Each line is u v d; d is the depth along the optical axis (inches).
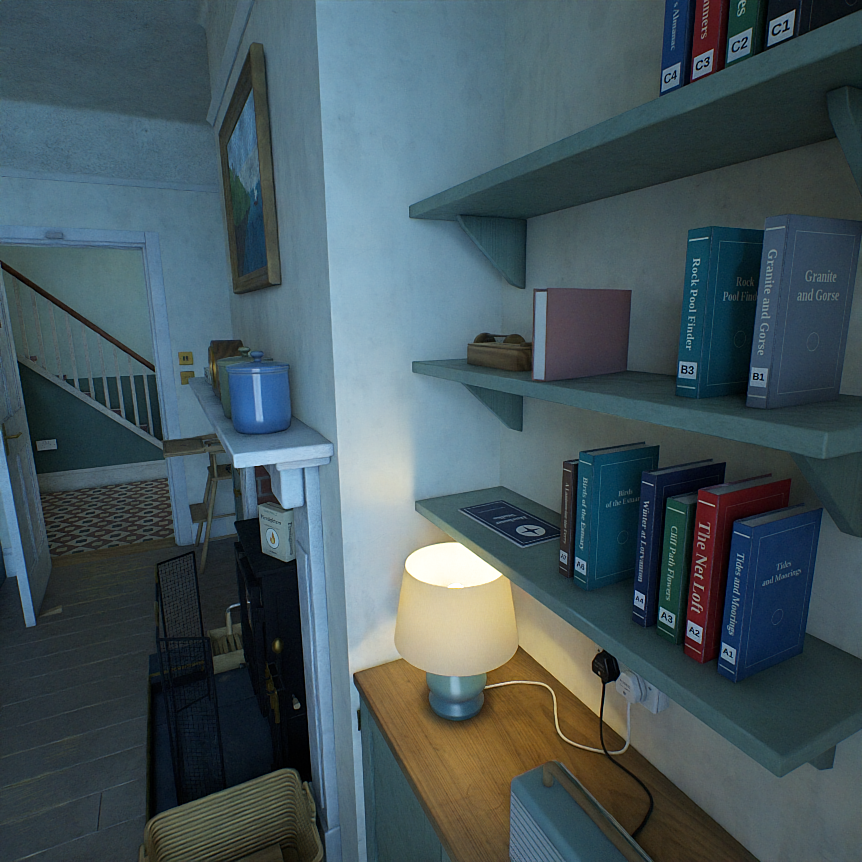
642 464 32.49
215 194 140.68
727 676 24.52
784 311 21.09
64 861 64.21
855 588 25.87
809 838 29.13
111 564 141.34
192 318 143.51
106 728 84.91
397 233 44.09
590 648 43.50
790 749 20.58
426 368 43.59
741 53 20.80
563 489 33.44
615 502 32.07
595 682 43.39
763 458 29.22
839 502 23.27
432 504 47.50
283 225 54.26
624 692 37.06
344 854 59.43
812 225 20.90
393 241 44.06
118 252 226.62
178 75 108.73
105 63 103.15
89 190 128.99
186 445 138.08
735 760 32.70
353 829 54.41
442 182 44.98
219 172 91.78
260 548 73.39
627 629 28.48
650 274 34.54
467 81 44.37
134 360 236.22
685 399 24.45
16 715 87.99
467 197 36.08
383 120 42.00
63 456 200.64
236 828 61.37
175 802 71.29
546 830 27.92
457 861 32.11
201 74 108.43
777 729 21.57
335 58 39.70
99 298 226.60
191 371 144.88
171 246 138.45
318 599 53.73
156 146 133.24
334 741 57.49
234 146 70.91
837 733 21.78
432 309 46.63
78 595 125.78
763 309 21.36
